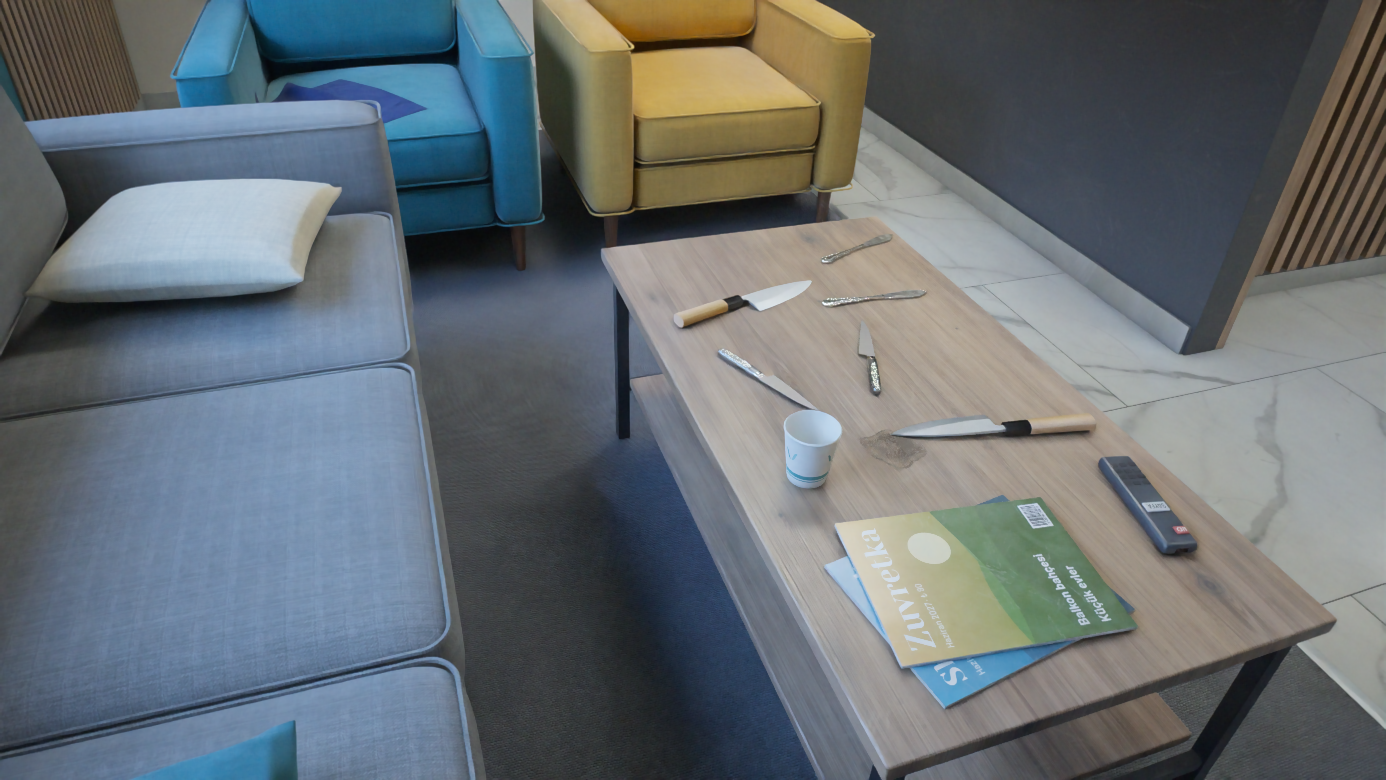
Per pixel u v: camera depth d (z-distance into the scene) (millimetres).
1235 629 966
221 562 967
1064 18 2444
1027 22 2587
